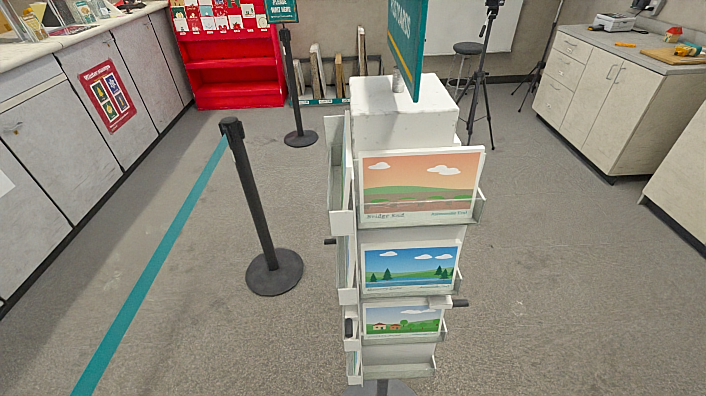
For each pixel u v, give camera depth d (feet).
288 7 7.967
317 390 4.576
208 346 5.132
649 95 6.531
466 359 4.833
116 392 4.658
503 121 10.746
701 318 5.207
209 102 12.241
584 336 5.042
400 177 1.316
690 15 7.356
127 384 4.737
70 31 7.297
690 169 6.120
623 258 6.184
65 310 5.742
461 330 5.184
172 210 7.780
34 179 6.188
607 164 7.672
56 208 6.624
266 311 5.575
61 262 6.622
